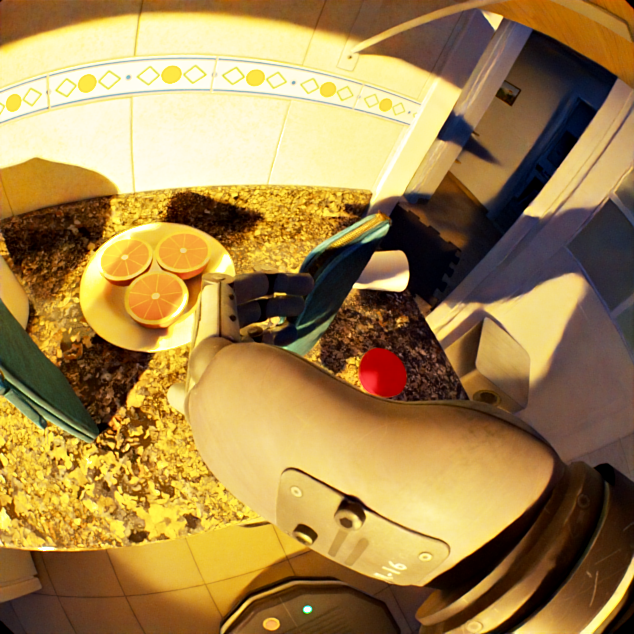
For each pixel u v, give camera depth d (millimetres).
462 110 1857
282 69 279
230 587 725
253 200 432
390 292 461
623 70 83
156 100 252
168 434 254
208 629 582
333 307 263
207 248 351
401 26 197
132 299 281
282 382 65
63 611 375
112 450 223
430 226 2485
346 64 291
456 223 2757
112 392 255
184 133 306
